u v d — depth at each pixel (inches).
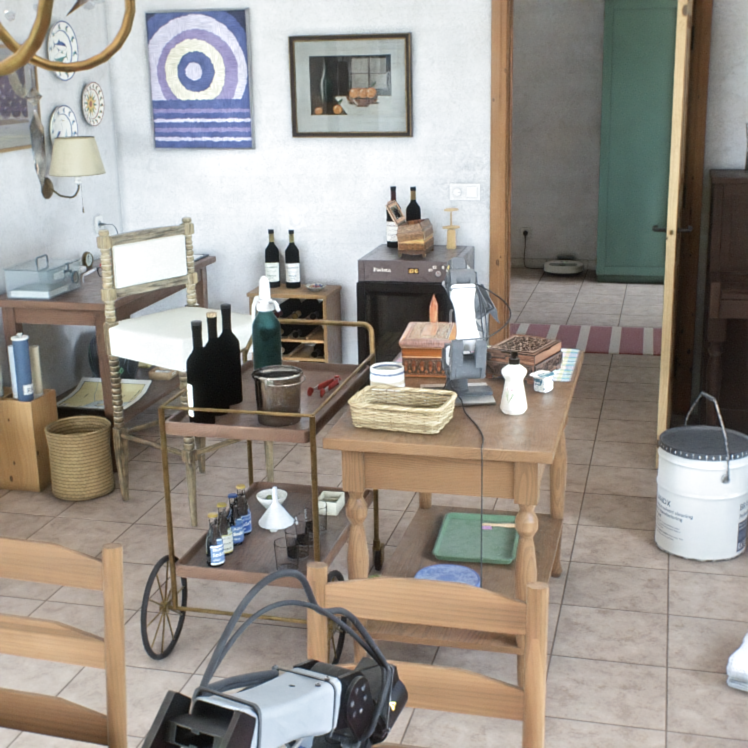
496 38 215.76
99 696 130.49
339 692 44.68
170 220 242.91
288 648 140.12
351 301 237.42
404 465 119.48
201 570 134.51
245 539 144.73
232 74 230.10
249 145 233.26
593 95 362.48
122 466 185.76
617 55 335.48
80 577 76.67
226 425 128.86
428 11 218.30
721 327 196.10
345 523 148.98
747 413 208.03
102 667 77.25
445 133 223.51
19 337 188.11
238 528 142.30
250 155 234.70
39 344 215.33
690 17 202.67
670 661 135.18
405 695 50.26
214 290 244.56
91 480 188.15
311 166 232.05
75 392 218.25
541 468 121.66
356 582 71.54
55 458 187.69
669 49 331.48
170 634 144.18
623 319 306.46
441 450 115.97
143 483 195.75
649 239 346.86
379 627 126.77
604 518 176.80
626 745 119.07
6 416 190.55
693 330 220.66
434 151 224.97
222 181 237.69
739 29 205.46
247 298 243.12
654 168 341.13
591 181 369.54
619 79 337.07
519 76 366.67
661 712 124.85
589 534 171.09
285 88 229.20
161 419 130.90
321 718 43.59
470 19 216.73
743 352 206.15
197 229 241.90
